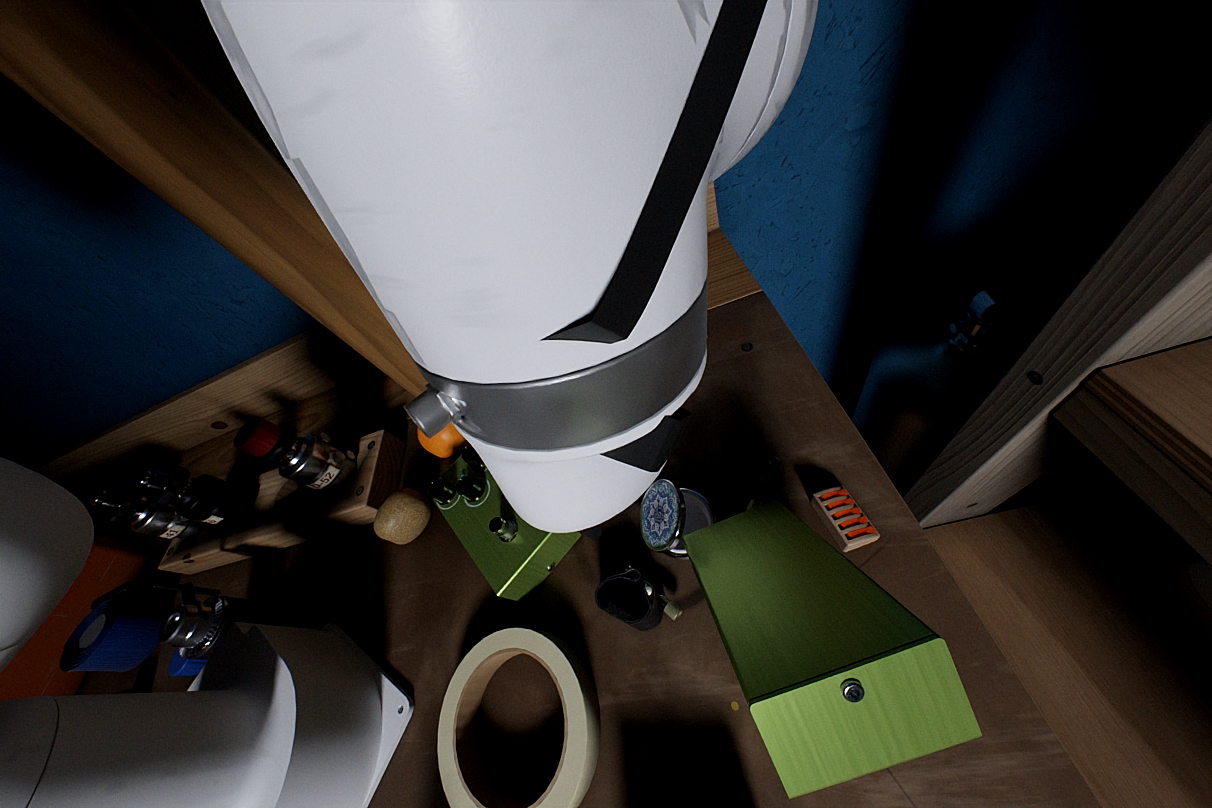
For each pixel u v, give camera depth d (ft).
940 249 1.738
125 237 1.288
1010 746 0.541
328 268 0.983
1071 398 0.773
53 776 0.496
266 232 0.890
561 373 0.224
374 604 1.099
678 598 0.819
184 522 1.379
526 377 0.225
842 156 1.359
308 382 1.855
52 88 0.643
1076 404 0.767
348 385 1.845
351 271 0.998
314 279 1.002
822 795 0.585
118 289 1.433
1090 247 1.824
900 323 2.119
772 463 0.822
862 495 0.793
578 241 0.175
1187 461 0.610
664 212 0.188
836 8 1.032
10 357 1.612
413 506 1.103
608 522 0.974
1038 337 0.794
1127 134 1.393
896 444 1.883
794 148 1.321
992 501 1.400
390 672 0.967
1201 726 1.072
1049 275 1.948
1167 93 1.289
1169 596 1.230
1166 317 0.601
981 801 0.524
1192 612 1.162
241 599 1.163
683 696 0.722
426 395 0.278
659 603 0.785
